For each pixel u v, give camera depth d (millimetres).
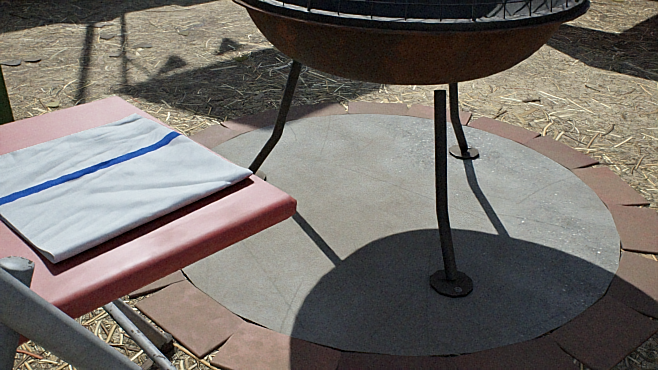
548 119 1846
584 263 1197
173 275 1137
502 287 1126
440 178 1107
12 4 2978
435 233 1279
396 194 1418
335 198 1396
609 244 1257
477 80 2142
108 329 1016
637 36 2695
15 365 943
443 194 1113
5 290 314
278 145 1637
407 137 1698
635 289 1130
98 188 515
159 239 458
